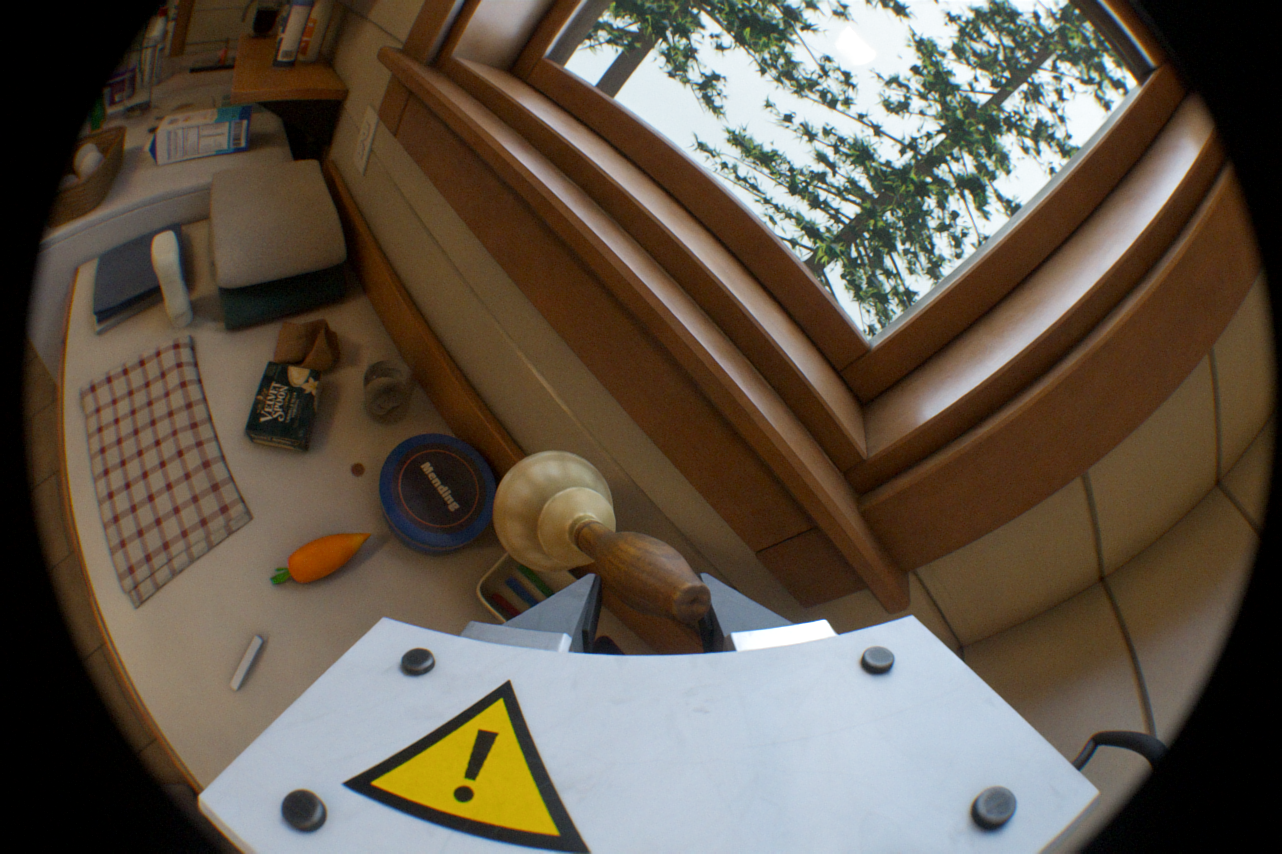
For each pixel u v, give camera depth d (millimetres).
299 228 347
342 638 251
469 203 322
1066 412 144
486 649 52
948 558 240
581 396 367
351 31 335
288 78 288
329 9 274
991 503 192
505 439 444
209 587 163
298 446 316
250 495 254
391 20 288
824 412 259
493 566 384
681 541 382
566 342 328
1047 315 159
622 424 356
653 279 252
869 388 330
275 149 393
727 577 371
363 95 374
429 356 455
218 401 261
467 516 389
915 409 249
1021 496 177
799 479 233
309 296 401
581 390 364
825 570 285
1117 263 101
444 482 394
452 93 264
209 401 250
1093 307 123
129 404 139
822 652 50
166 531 143
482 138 246
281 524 269
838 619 321
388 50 259
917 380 281
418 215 403
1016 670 173
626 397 319
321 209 386
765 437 234
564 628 79
